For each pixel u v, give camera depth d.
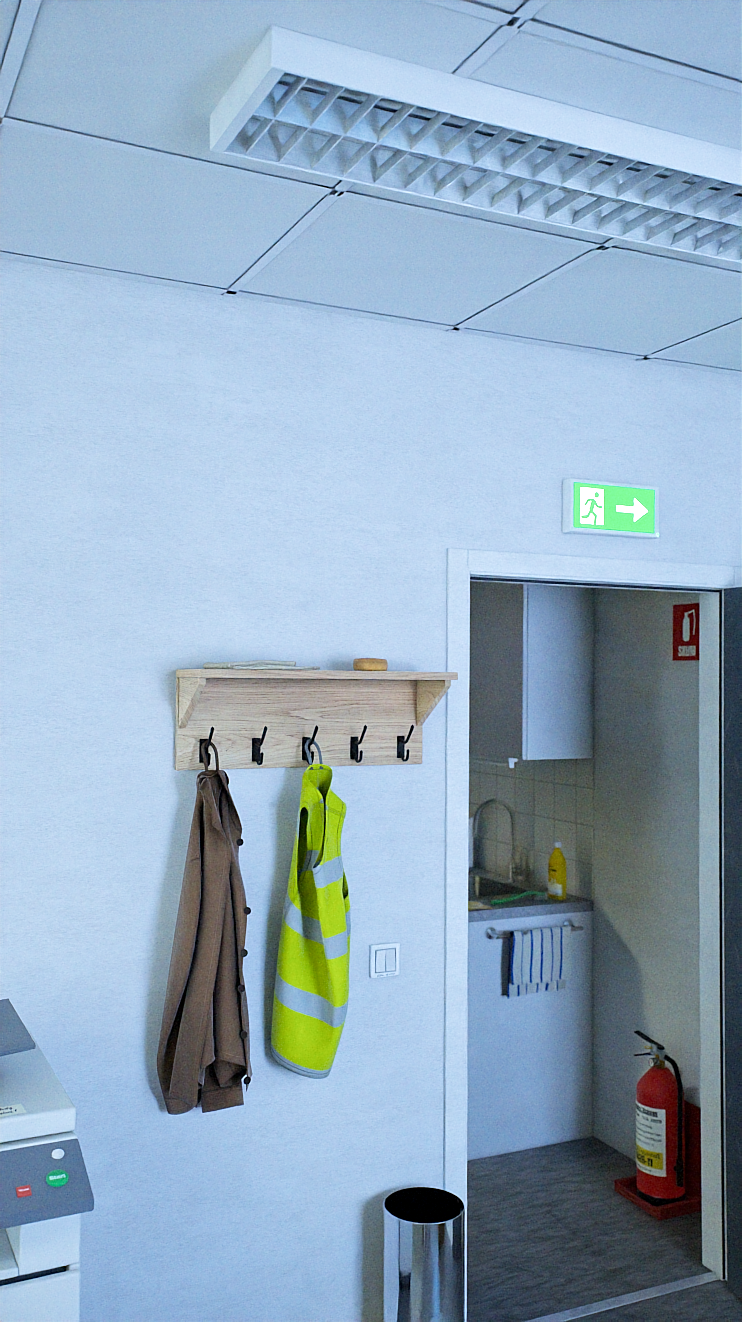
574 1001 4.488
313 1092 2.870
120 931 2.669
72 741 2.629
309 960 2.778
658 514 3.312
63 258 2.572
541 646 4.450
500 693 4.558
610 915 4.439
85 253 2.540
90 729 2.646
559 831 4.739
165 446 2.733
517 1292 3.369
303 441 2.886
